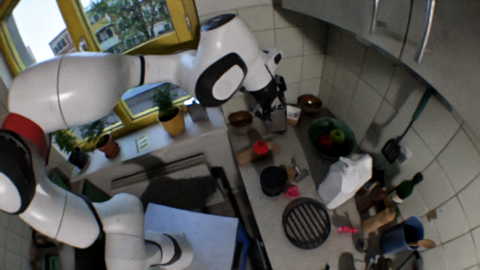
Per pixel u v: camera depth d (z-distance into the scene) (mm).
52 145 650
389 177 521
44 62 108
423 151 331
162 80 335
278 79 453
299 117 836
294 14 564
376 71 465
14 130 82
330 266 430
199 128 817
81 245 208
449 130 211
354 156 490
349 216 525
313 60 757
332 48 664
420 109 293
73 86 137
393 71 386
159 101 699
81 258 913
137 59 266
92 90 159
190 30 588
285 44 667
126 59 236
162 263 446
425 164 325
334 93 785
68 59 130
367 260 397
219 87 286
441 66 93
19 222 416
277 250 511
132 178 996
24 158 97
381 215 379
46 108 118
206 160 1138
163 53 651
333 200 505
